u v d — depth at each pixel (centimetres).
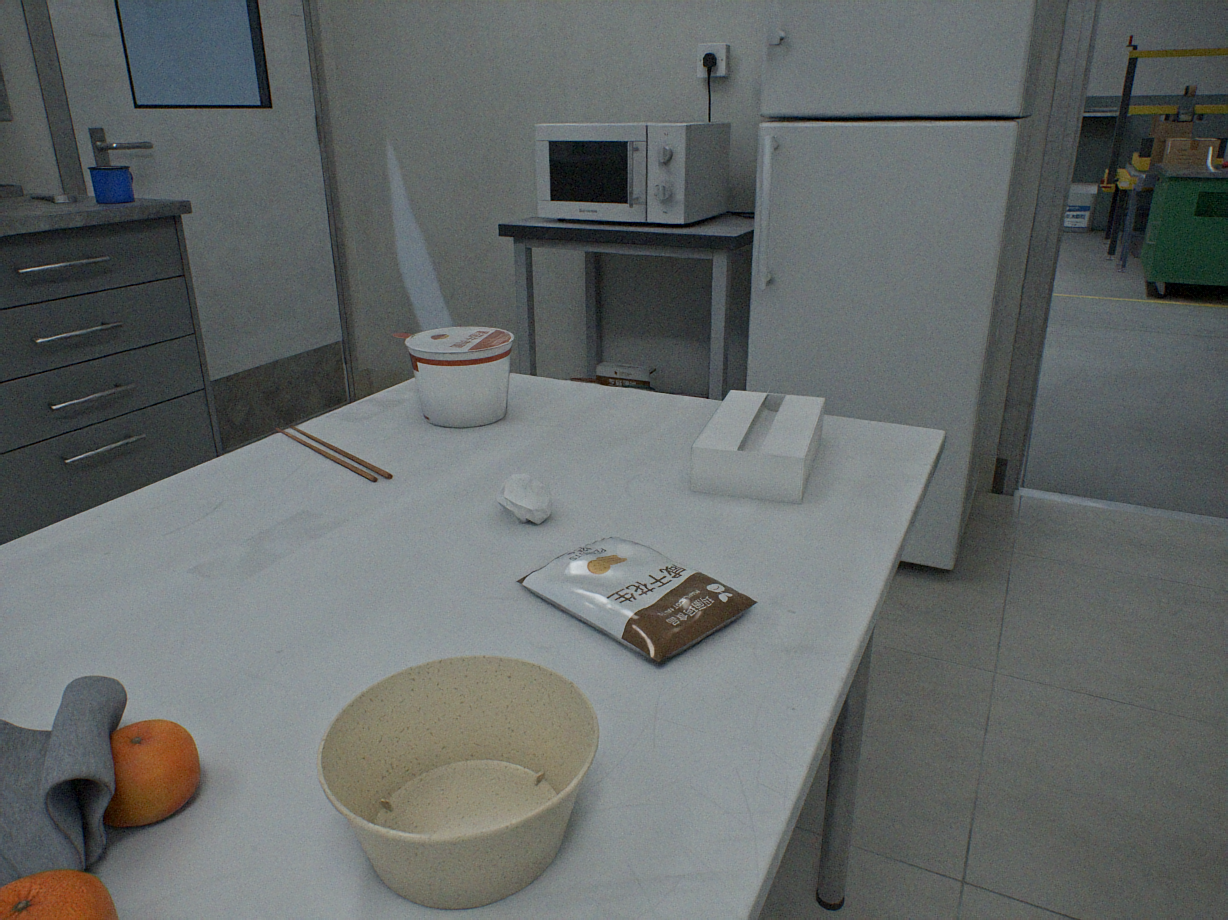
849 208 200.7
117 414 208.8
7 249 181.4
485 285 329.7
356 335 359.0
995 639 197.2
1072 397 361.7
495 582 74.9
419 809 50.1
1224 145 635.0
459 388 109.0
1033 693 178.9
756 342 220.9
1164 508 260.9
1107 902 131.7
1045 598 213.6
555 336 323.5
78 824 45.5
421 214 332.0
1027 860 139.2
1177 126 732.0
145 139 264.5
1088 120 824.6
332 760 46.1
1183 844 142.0
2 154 229.9
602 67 283.1
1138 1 780.1
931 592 216.7
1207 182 513.0
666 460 100.7
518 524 85.4
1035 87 222.0
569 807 45.1
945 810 149.3
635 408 118.5
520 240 259.4
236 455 103.4
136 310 209.2
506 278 324.7
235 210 297.1
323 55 321.4
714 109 271.9
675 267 294.3
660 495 91.5
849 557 78.5
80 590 74.2
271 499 91.4
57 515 199.4
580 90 288.8
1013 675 184.7
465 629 68.1
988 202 188.0
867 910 130.8
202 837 48.7
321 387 345.3
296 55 310.2
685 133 232.3
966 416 204.3
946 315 199.1
